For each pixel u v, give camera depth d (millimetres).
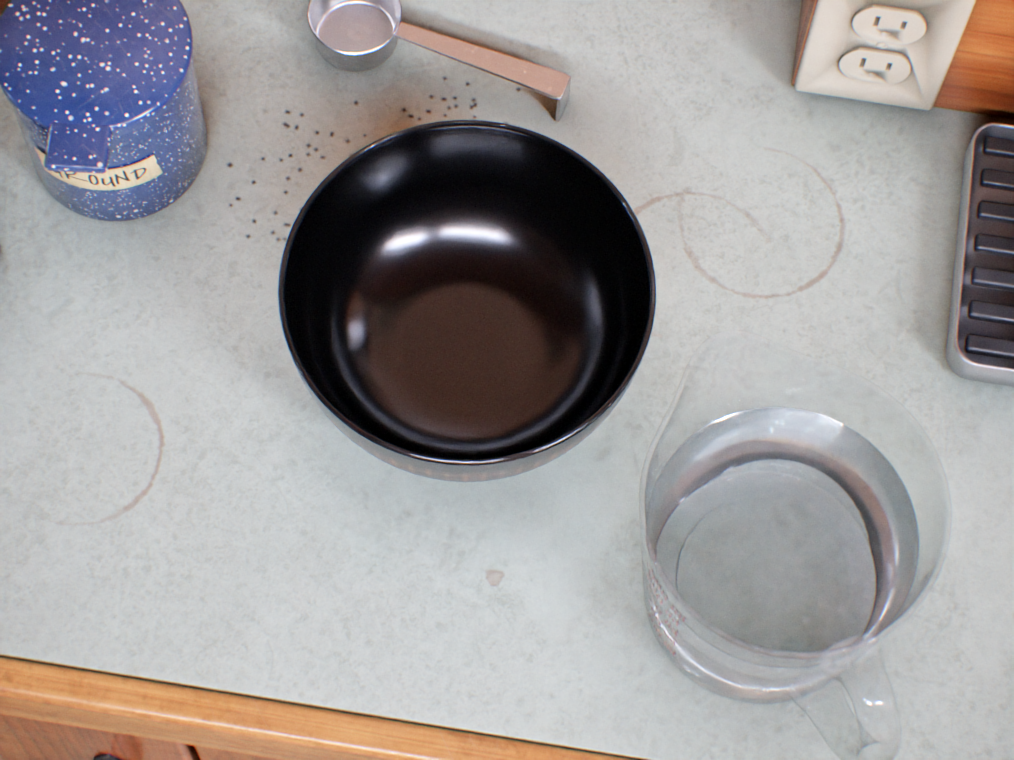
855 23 1089
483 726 1039
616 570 1068
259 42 1168
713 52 1172
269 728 1036
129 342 1105
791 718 1044
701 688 1048
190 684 1043
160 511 1073
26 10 1052
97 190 1093
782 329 1116
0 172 1137
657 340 1112
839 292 1124
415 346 1081
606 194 1044
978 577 1071
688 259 1128
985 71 1124
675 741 1038
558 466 1086
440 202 1088
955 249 1134
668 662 1052
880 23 1086
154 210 1123
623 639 1056
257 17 1173
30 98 1037
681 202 1140
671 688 1047
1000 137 1144
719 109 1160
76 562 1063
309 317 1056
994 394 1106
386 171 1063
